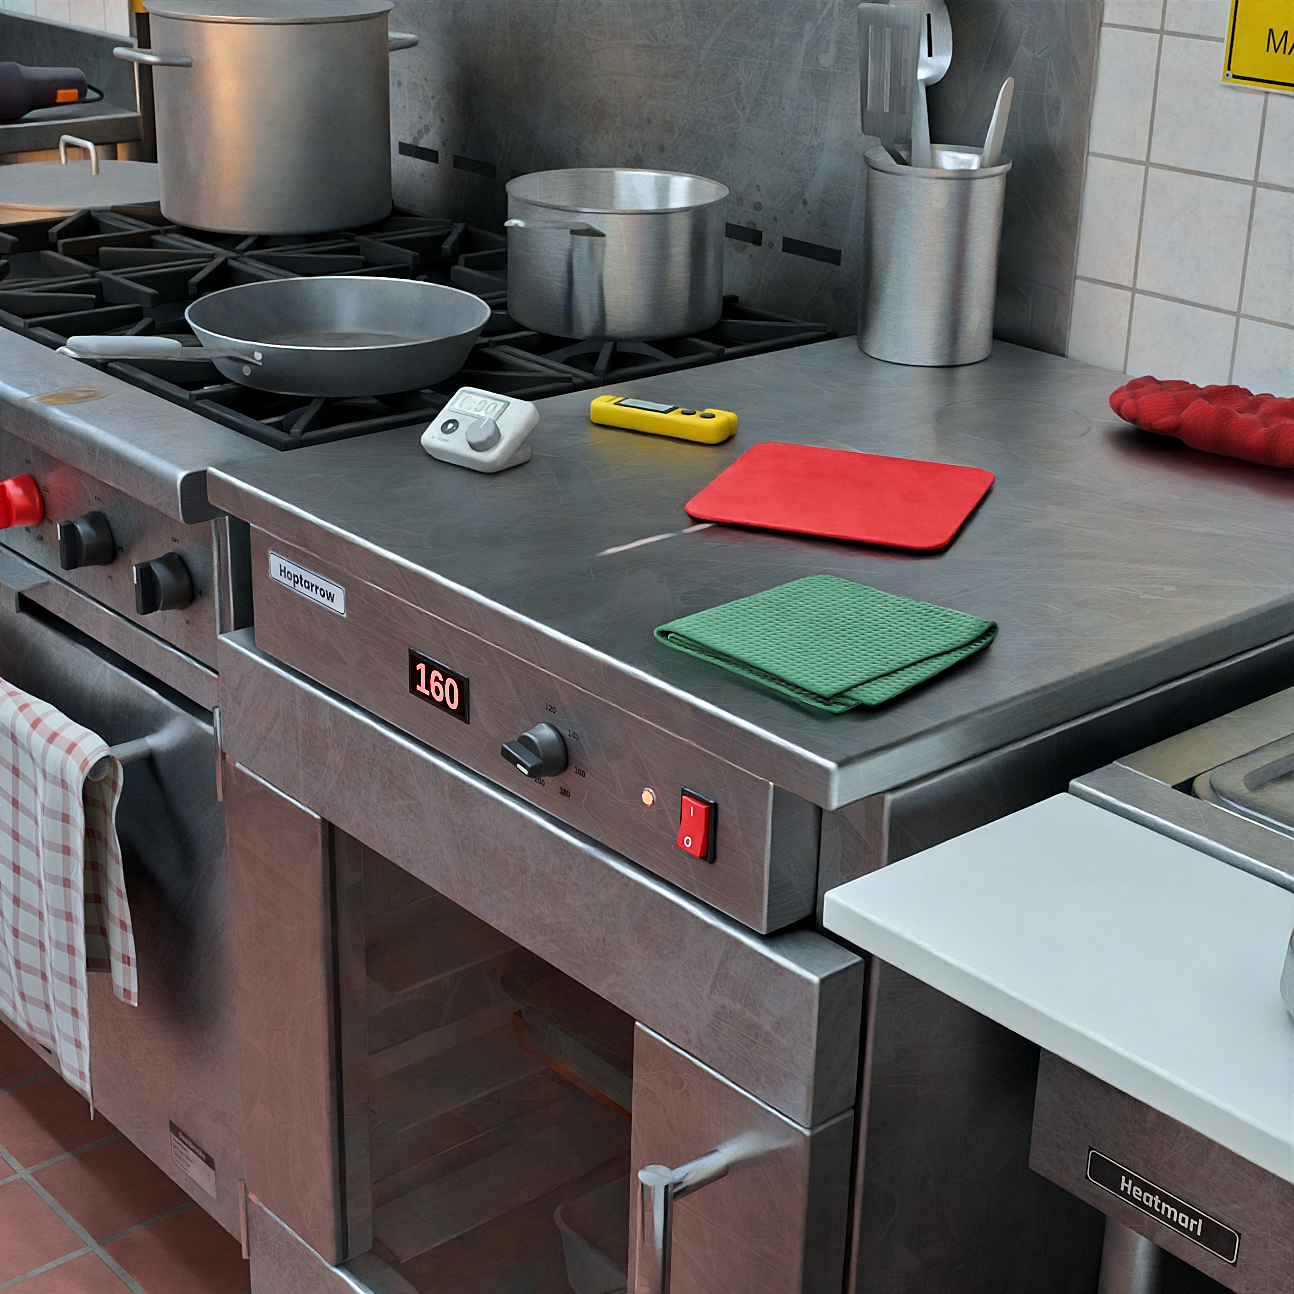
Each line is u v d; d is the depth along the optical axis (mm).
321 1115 1742
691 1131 1363
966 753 1260
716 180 2232
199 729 1804
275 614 1622
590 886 1385
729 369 1936
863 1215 1334
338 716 1576
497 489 1609
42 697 2032
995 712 1267
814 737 1219
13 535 1998
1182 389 1780
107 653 1933
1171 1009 1060
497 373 1907
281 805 1673
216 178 2385
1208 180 1873
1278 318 1852
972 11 2015
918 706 1262
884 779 1217
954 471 1653
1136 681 1353
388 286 2011
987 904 1152
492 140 2497
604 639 1344
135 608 1842
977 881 1176
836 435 1757
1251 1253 1258
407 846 1545
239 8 2335
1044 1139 1365
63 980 1973
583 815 1382
